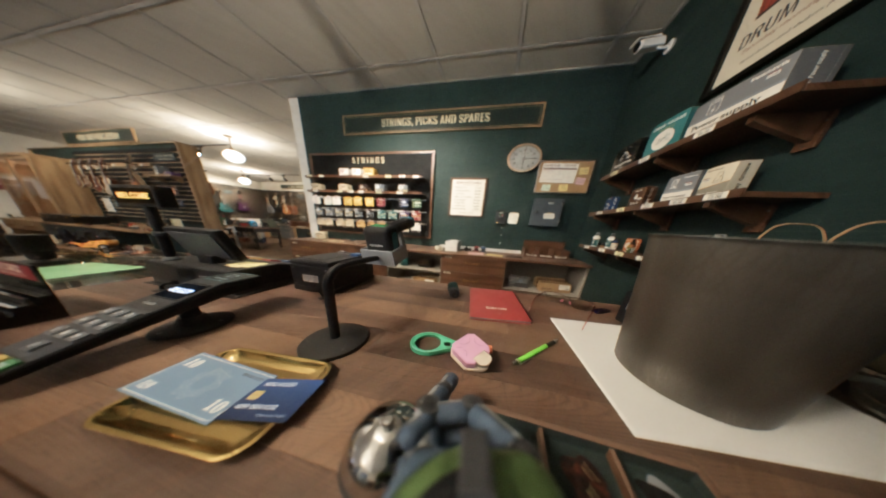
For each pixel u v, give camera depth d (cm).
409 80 163.7
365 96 181.3
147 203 46.8
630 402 24.6
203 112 237.3
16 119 290.6
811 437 21.5
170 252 53.4
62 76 184.9
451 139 176.6
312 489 15.1
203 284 35.1
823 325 15.9
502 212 182.3
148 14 120.6
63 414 19.4
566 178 165.0
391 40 128.5
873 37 43.5
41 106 245.9
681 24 100.1
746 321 18.2
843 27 47.9
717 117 59.9
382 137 189.6
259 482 15.3
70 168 277.3
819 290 15.2
